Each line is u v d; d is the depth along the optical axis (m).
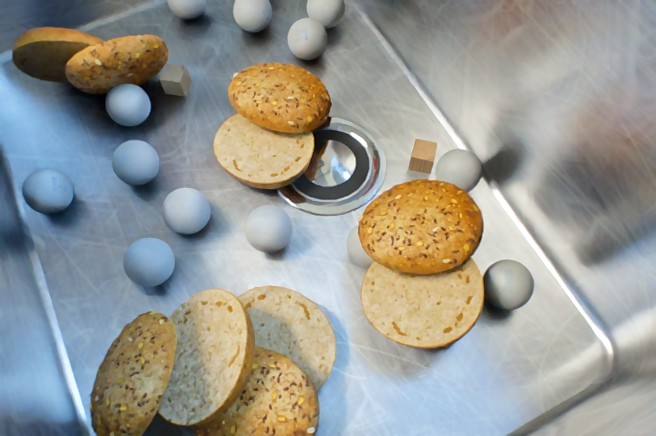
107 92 0.507
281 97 0.469
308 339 0.404
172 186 0.486
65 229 0.469
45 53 0.478
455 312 0.374
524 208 0.453
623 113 0.319
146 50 0.471
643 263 0.354
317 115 0.477
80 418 0.399
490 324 0.425
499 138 0.445
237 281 0.445
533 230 0.454
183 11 0.550
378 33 0.560
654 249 0.340
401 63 0.541
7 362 0.344
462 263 0.385
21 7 0.527
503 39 0.391
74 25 0.566
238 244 0.460
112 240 0.463
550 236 0.436
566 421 0.343
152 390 0.339
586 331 0.421
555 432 0.325
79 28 0.569
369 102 0.522
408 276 0.402
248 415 0.361
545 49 0.356
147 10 0.581
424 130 0.507
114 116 0.491
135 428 0.337
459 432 0.391
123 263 0.425
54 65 0.502
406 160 0.493
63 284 0.447
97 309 0.437
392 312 0.392
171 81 0.512
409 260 0.378
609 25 0.304
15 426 0.319
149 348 0.353
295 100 0.471
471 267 0.387
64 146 0.507
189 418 0.348
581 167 0.371
